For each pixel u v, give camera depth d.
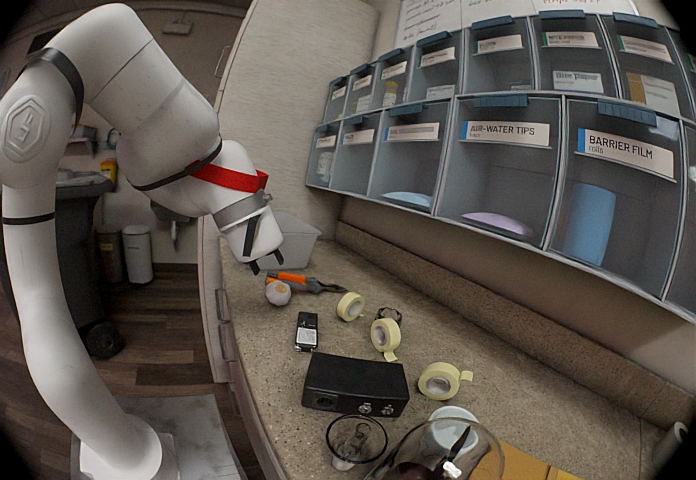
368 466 0.144
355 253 0.859
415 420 0.207
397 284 0.632
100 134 1.186
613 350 0.181
